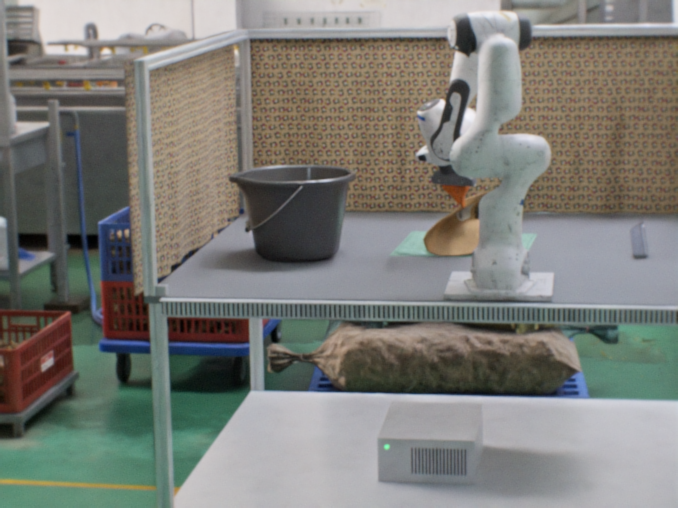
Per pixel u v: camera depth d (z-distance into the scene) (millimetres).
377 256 4651
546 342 5622
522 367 5634
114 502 5127
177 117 4573
